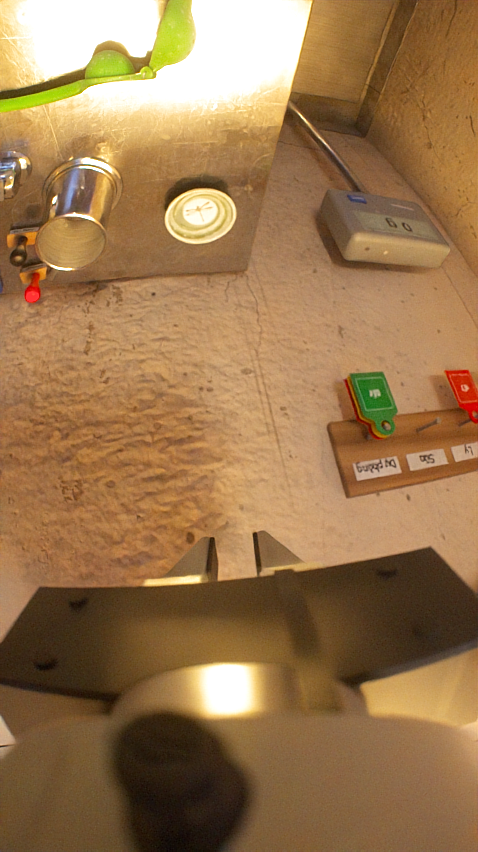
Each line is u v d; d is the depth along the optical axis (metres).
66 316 0.585
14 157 0.348
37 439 0.494
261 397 0.573
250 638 0.084
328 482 0.533
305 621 0.076
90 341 0.571
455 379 0.572
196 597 0.103
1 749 0.302
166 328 0.601
